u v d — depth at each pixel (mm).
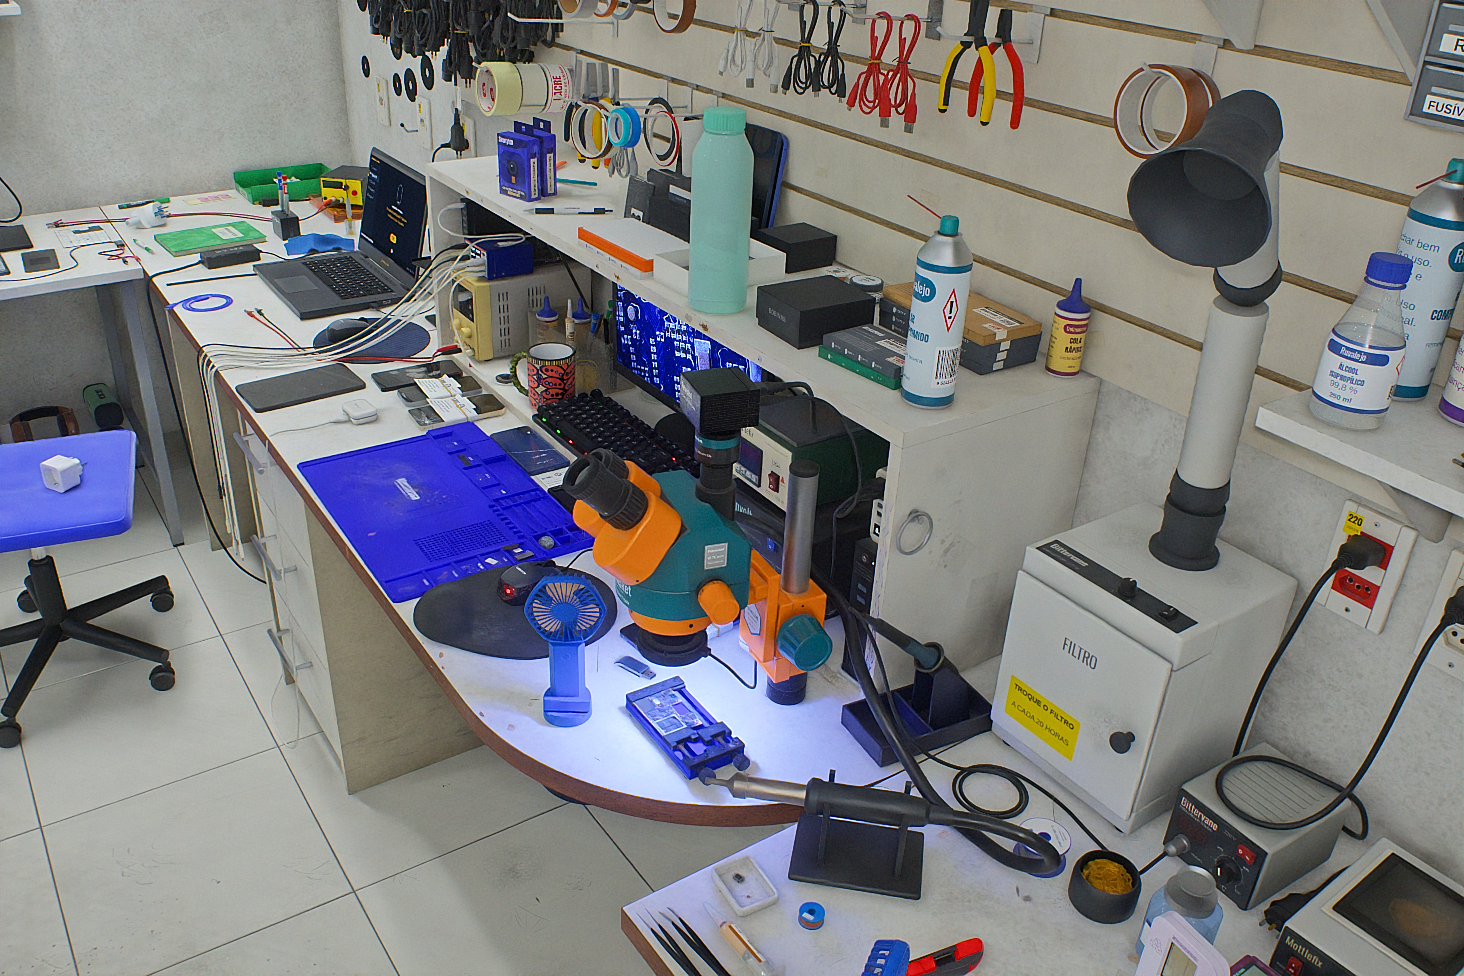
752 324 1471
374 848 2169
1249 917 1134
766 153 1735
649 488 1215
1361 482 1123
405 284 2563
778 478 1459
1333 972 1013
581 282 2258
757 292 1449
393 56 2980
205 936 1970
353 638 2143
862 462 1498
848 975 1060
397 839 2191
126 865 2096
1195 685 1152
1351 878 1097
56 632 2507
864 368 1332
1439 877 1100
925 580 1343
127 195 3132
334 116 3364
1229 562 1221
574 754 1305
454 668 1430
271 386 2105
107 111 3019
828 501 1495
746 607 1346
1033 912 1133
